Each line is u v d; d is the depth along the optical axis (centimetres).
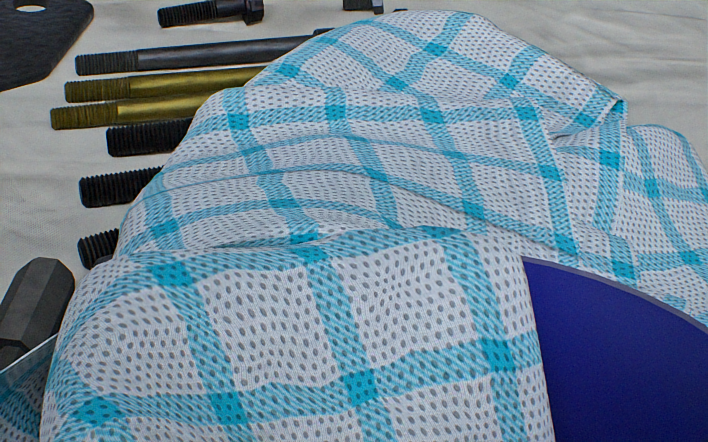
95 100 52.5
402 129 45.2
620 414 30.7
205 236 35.3
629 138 47.9
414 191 40.2
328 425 27.3
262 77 48.7
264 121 44.8
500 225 41.0
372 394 28.0
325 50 50.7
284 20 59.6
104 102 52.6
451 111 46.1
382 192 39.2
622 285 29.7
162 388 25.7
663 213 47.1
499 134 45.4
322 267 28.8
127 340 26.1
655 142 48.8
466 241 30.0
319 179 38.7
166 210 37.3
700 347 28.7
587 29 61.1
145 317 26.6
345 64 50.5
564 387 31.2
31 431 33.7
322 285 28.6
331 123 45.0
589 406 31.1
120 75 54.4
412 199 39.7
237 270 28.0
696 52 60.0
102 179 46.2
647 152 48.2
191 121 49.3
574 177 44.6
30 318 38.5
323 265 28.8
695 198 48.8
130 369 25.6
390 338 28.6
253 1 58.2
